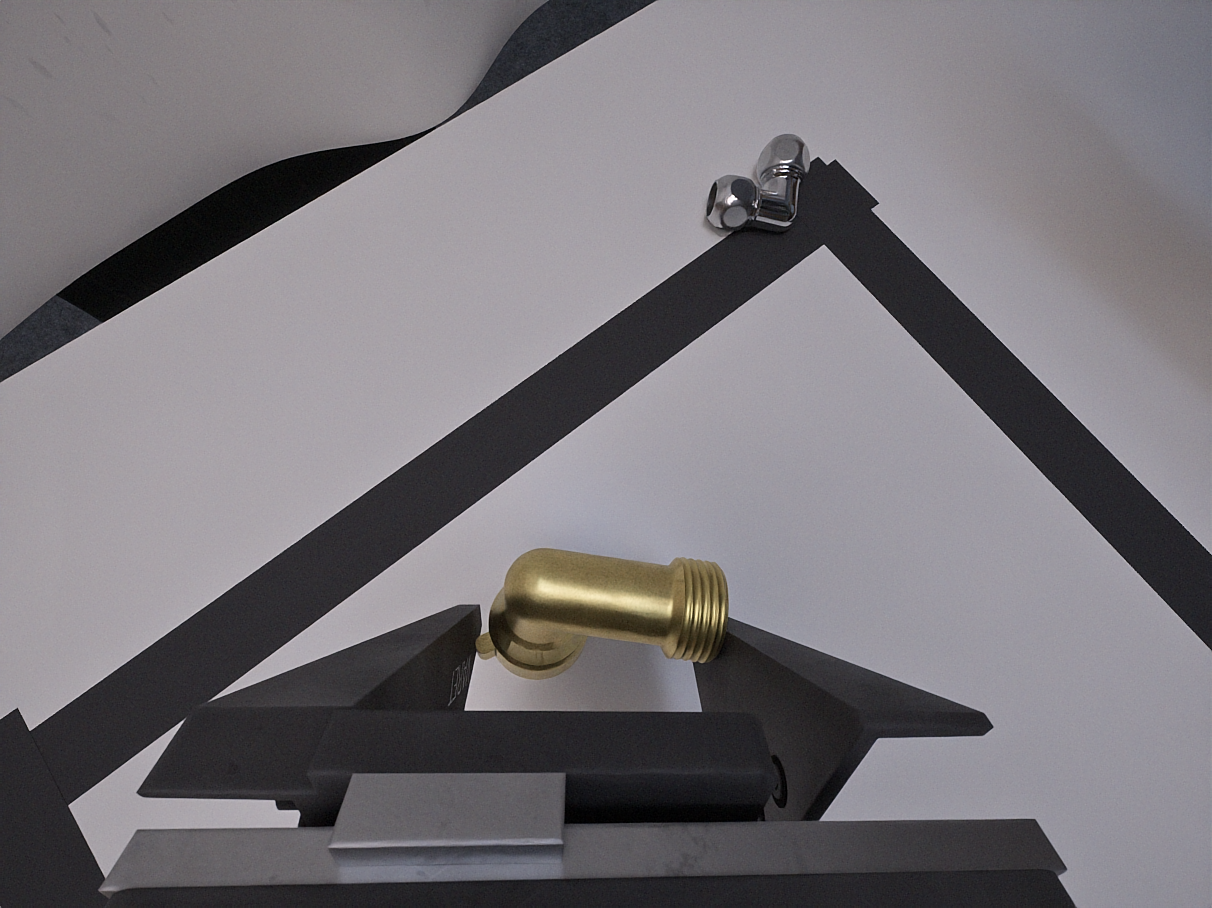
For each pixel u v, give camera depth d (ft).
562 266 0.841
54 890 0.635
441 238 0.846
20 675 0.687
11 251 0.728
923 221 0.880
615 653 0.715
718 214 0.808
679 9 0.963
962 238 0.875
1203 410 0.820
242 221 1.452
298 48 0.713
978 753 0.701
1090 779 0.698
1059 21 0.984
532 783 0.178
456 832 0.164
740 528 0.758
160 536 0.731
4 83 0.604
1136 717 0.717
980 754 0.701
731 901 0.167
